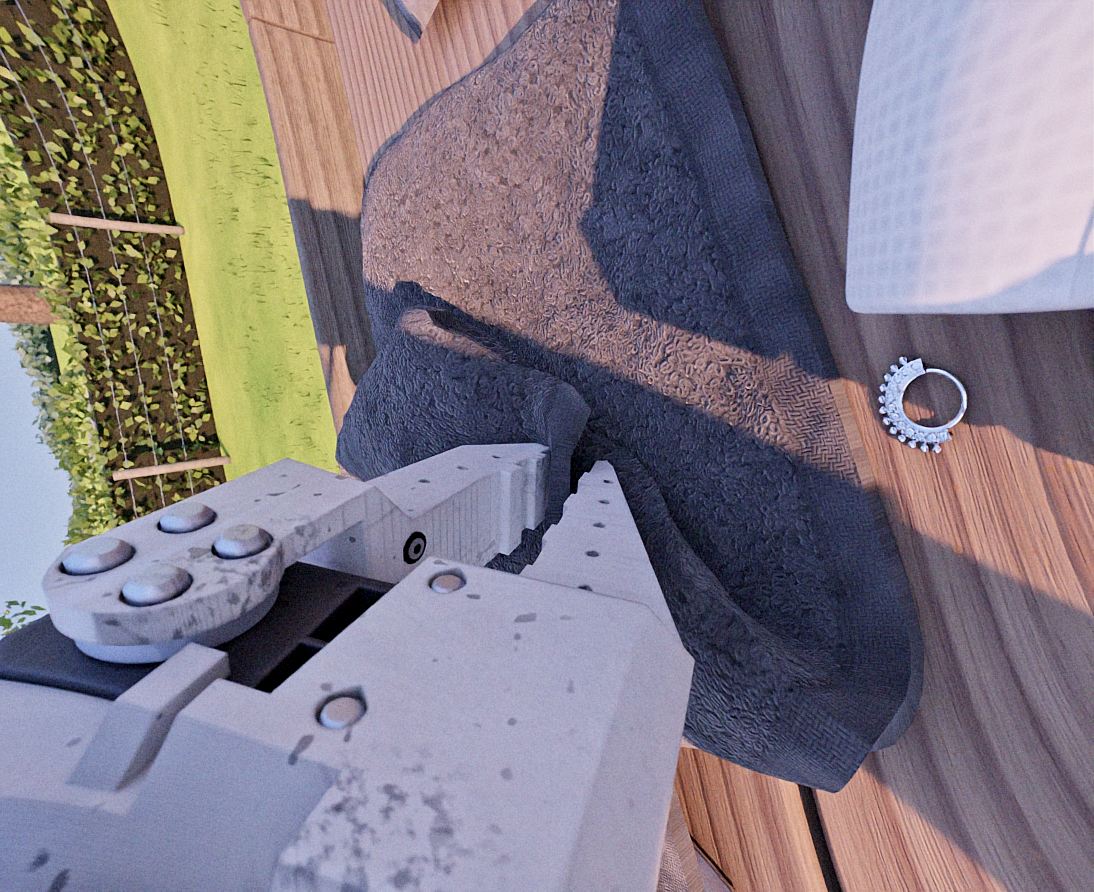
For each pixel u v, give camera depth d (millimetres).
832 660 102
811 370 103
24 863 52
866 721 85
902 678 92
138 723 55
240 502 81
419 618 66
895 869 110
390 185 170
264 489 84
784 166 107
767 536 115
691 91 108
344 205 323
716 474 122
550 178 136
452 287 168
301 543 76
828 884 126
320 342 305
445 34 182
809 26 100
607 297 133
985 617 92
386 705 55
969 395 90
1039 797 93
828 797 117
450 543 110
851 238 64
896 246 55
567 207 136
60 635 68
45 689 63
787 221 108
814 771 89
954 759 99
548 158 134
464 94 146
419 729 53
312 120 322
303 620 71
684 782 148
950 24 50
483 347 141
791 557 111
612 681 59
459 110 147
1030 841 95
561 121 128
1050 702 89
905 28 54
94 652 64
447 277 168
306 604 74
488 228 154
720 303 113
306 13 332
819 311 105
